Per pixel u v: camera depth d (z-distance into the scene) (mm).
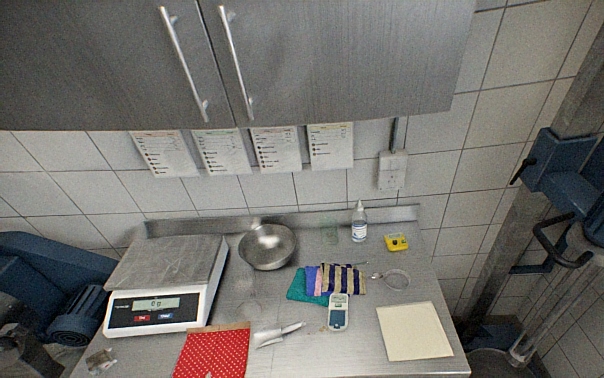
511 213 1183
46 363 1230
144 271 1035
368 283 1085
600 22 885
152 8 581
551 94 996
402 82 664
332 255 1190
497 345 1766
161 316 975
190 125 715
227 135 1011
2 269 1078
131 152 1079
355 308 1017
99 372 914
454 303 1761
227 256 1220
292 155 1060
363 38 611
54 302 1226
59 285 1241
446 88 677
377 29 603
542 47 911
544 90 986
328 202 1234
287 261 1137
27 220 1273
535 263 1537
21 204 1221
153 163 1076
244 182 1161
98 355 935
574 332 1431
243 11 582
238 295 1084
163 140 1022
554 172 994
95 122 713
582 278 927
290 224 1289
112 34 607
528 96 994
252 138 1018
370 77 655
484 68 933
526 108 1018
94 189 1178
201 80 654
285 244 1231
